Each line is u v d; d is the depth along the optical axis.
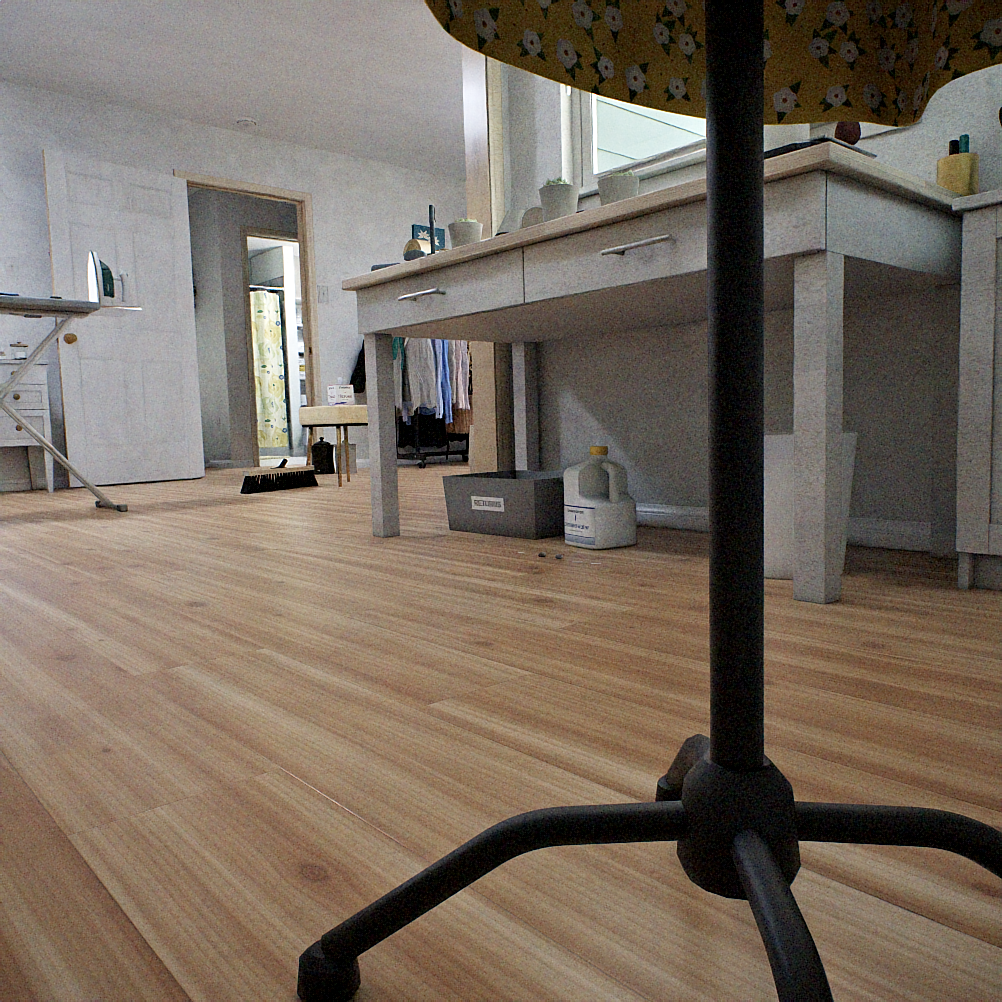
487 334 2.553
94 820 0.719
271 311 9.678
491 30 0.462
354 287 2.403
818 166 1.357
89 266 3.583
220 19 4.301
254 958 0.525
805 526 1.461
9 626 1.464
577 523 2.162
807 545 1.461
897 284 1.787
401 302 2.277
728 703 0.451
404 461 6.991
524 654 1.193
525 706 0.975
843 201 1.419
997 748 0.815
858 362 2.034
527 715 0.945
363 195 6.616
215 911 0.577
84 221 5.156
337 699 1.019
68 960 0.528
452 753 0.842
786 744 0.840
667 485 2.497
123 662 1.212
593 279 1.753
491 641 1.269
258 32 4.454
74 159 5.098
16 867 0.644
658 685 1.037
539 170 2.787
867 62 0.580
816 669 1.083
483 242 1.959
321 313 6.424
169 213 5.575
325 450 5.925
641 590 1.612
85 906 0.588
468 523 2.542
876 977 0.490
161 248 5.537
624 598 1.545
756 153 0.424
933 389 1.842
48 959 0.530
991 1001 0.468
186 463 5.725
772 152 1.408
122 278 3.644
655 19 0.540
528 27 0.479
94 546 2.478
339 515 3.146
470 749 0.851
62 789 0.784
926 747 0.822
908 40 0.572
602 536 2.121
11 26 4.310
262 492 4.410
